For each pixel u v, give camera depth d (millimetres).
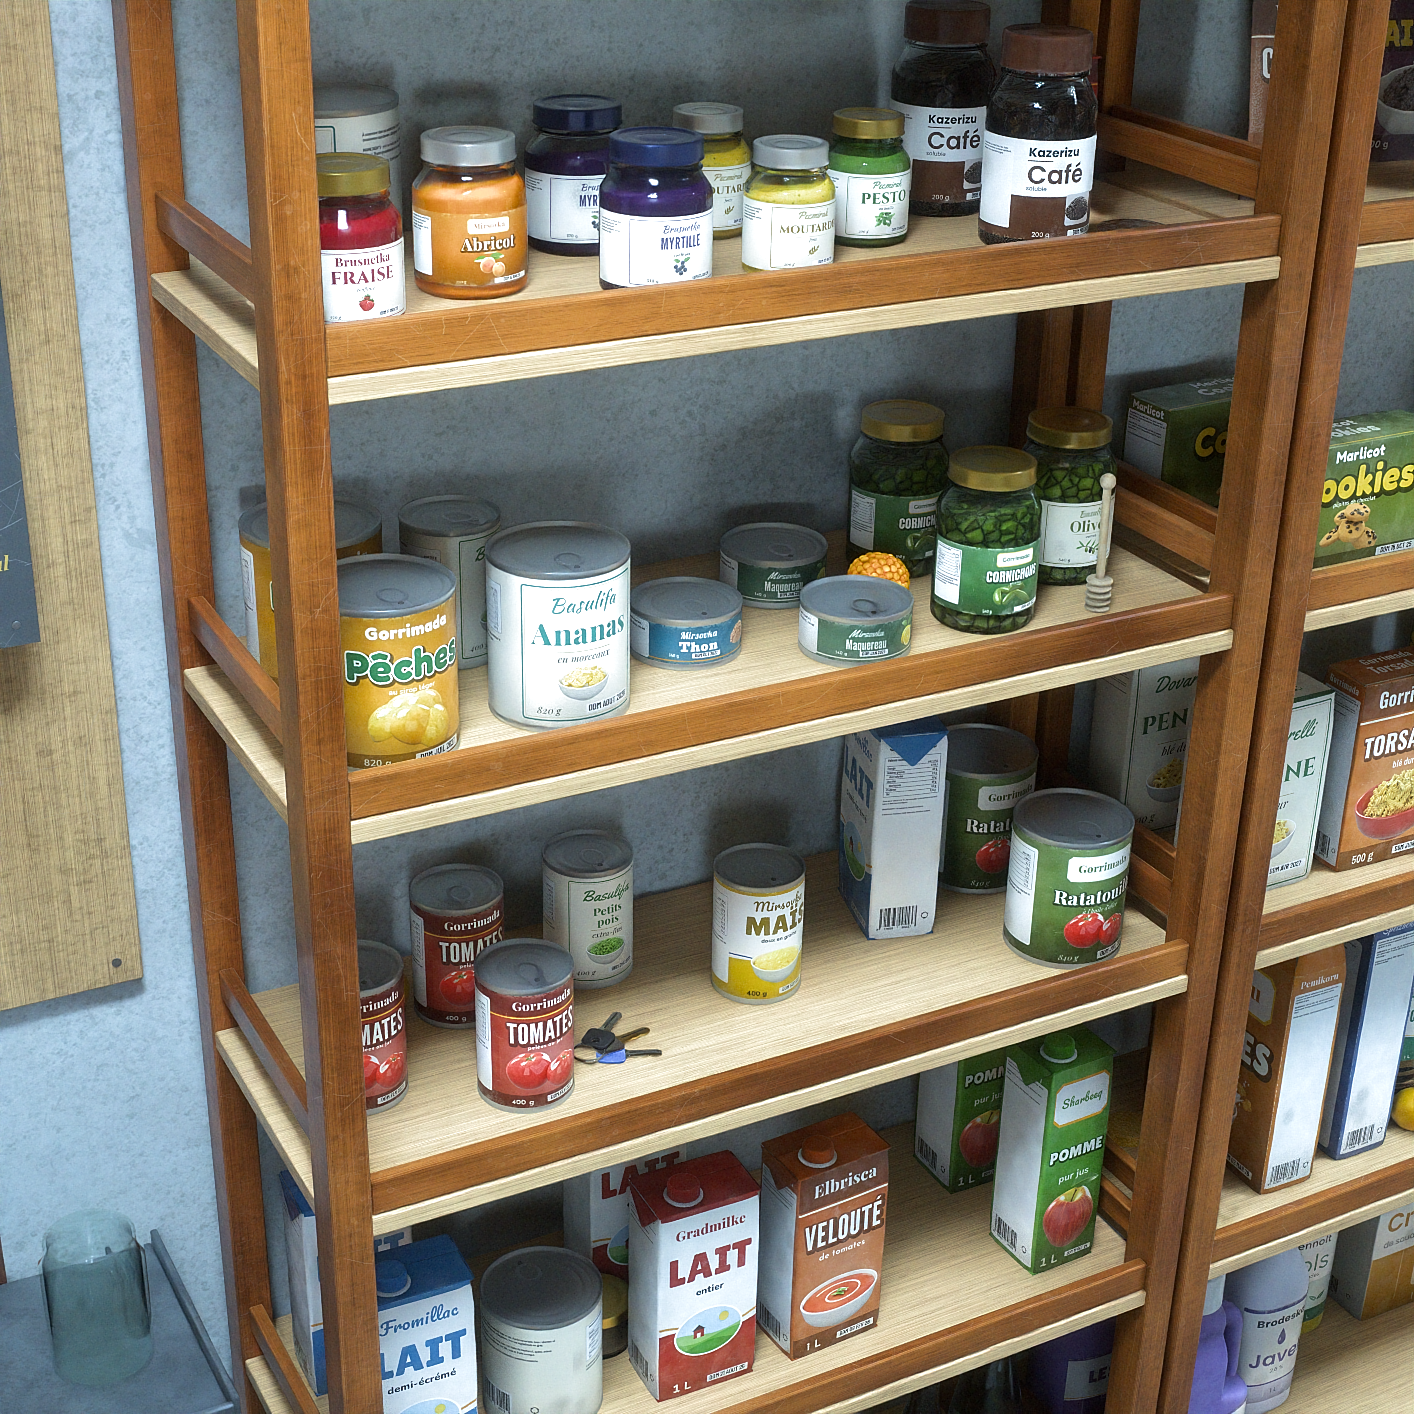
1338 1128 2185
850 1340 1959
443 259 1460
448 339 1344
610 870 1802
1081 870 1846
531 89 1654
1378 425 1874
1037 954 1889
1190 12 1903
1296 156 1590
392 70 1599
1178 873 1867
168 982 1804
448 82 1622
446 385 1353
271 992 1830
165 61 1468
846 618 1653
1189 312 2031
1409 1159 2156
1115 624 1689
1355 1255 2526
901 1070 1764
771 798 2022
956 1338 1927
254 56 1227
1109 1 1799
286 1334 1950
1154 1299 2027
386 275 1380
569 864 1817
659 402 1809
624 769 1525
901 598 1697
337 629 1378
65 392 1560
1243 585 1729
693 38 1699
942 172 1686
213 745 1679
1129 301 1994
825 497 1921
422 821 1466
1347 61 1583
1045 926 1874
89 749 1673
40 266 1519
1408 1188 2159
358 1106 1526
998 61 1833
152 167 1491
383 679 1470
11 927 1700
